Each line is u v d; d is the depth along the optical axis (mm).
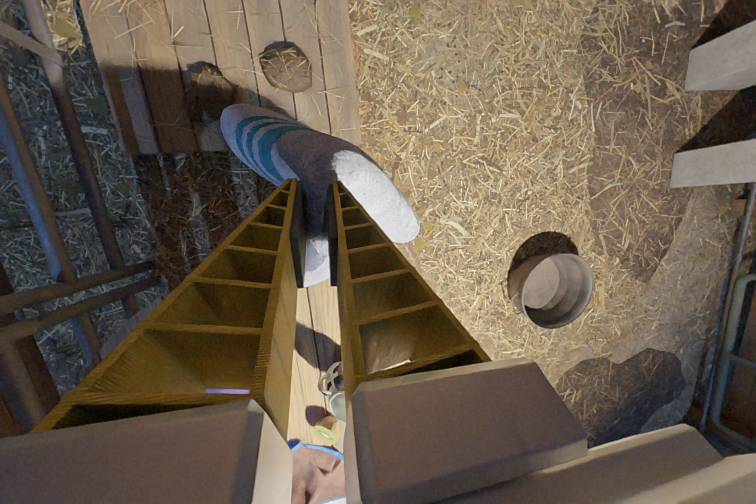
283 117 158
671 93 1224
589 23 1087
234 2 791
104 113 855
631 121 1216
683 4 1145
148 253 964
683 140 1290
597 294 1392
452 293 1231
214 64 813
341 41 862
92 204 772
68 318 657
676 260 1445
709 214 1421
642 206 1326
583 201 1259
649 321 1503
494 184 1157
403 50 981
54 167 862
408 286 53
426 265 1177
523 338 1362
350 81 891
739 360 1442
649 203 1331
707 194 1390
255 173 975
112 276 791
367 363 52
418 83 1012
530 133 1139
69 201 889
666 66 1191
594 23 1090
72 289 672
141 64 780
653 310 1491
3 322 621
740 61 1052
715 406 1576
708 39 1202
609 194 1276
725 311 1486
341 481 576
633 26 1124
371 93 991
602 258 1349
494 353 1347
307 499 515
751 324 1477
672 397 1676
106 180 895
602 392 1547
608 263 1363
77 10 795
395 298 56
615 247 1348
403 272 50
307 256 95
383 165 1054
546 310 1304
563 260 1227
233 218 992
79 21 801
